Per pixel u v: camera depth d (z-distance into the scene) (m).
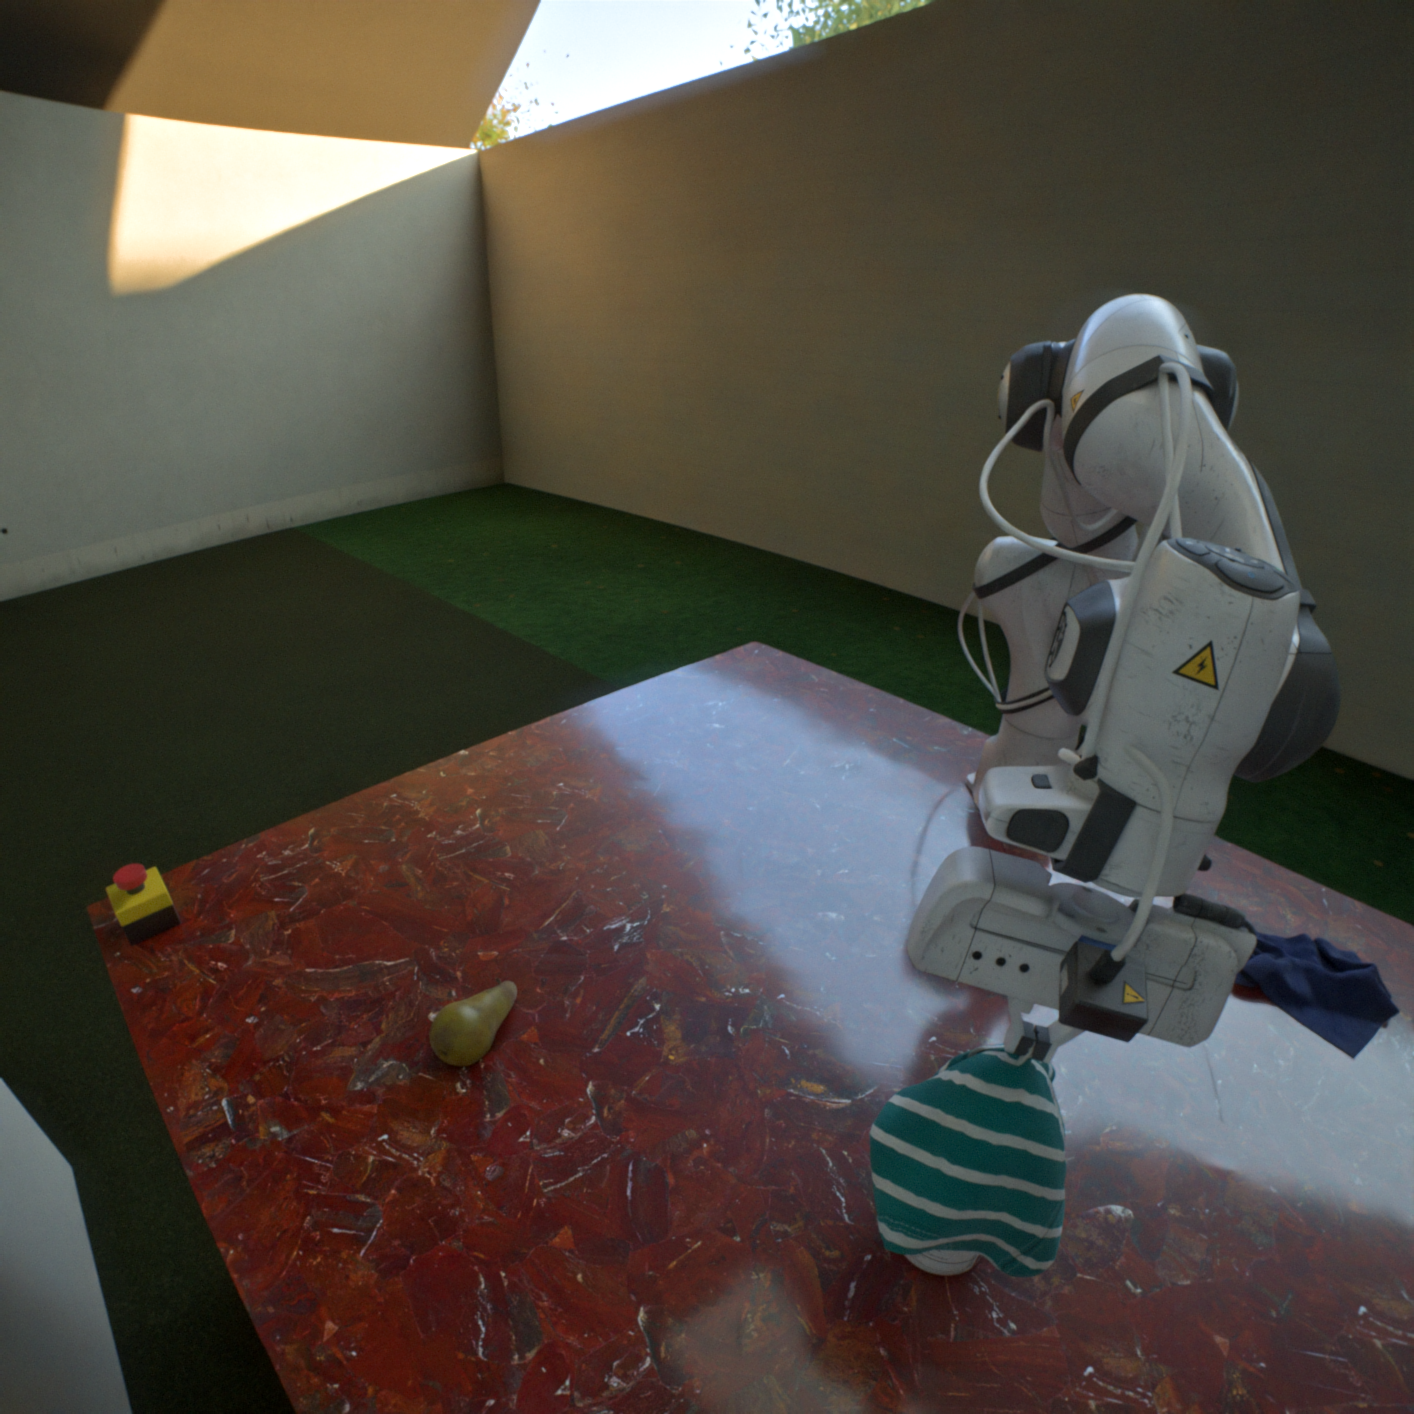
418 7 4.501
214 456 5.535
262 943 0.931
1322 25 2.288
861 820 1.137
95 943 2.109
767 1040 0.814
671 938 0.941
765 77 3.722
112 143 4.335
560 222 5.329
